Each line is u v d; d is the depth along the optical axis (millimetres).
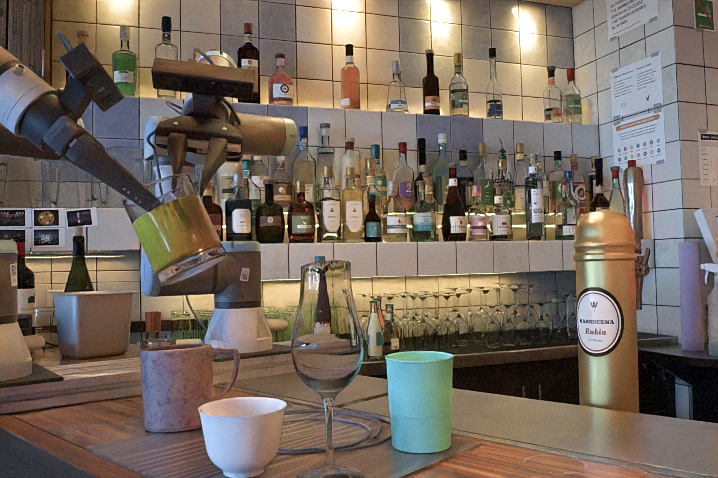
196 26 2395
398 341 2085
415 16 2706
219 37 2423
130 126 2160
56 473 687
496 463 633
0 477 817
